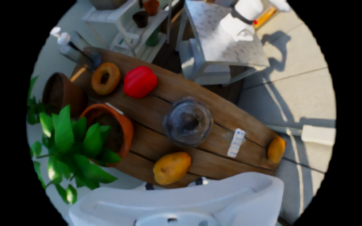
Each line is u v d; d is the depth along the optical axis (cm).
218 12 40.2
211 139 31.8
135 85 21.4
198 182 13.2
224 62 42.2
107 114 18.8
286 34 47.5
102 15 20.8
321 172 13.0
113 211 5.2
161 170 23.4
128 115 28.2
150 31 53.2
